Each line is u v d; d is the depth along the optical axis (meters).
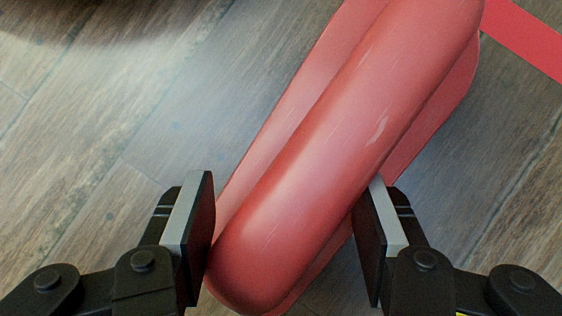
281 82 0.194
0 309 0.075
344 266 0.188
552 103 0.190
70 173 0.195
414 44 0.107
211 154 0.193
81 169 0.194
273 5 0.196
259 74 0.194
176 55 0.196
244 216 0.109
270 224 0.106
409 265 0.086
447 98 0.154
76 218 0.193
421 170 0.190
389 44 0.108
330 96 0.110
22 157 0.196
